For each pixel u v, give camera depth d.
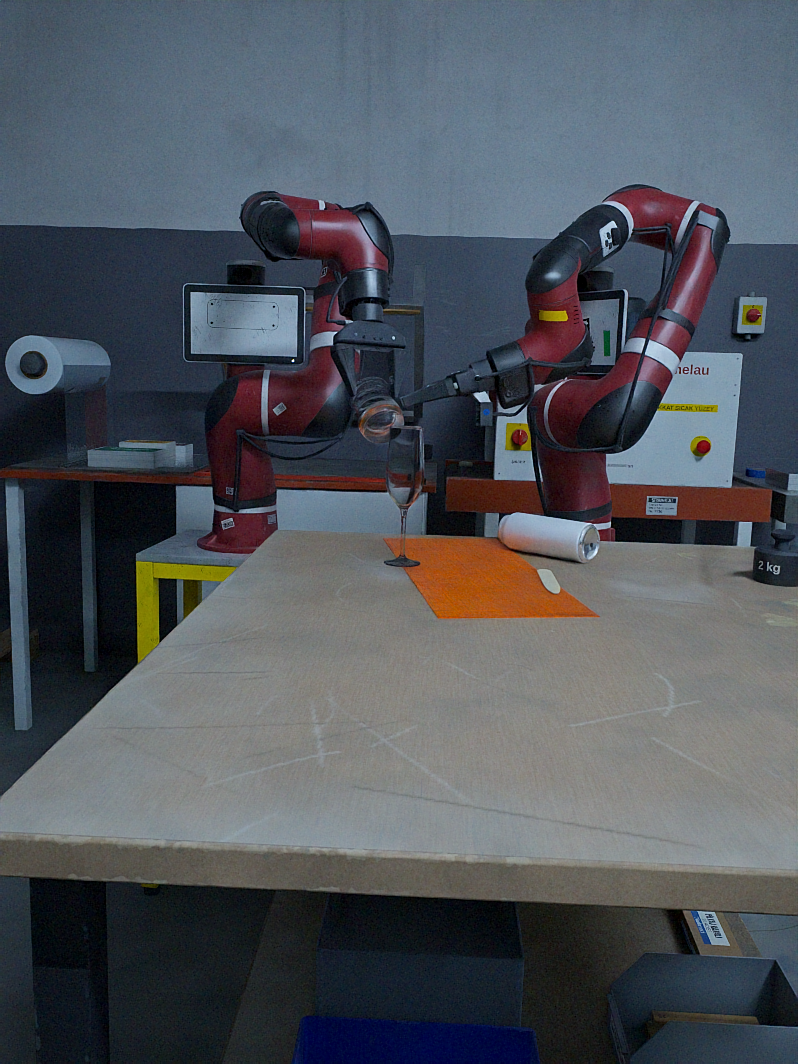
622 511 2.824
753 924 2.061
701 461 2.791
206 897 2.102
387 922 1.637
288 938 1.589
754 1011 1.378
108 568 3.788
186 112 3.491
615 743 0.795
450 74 3.432
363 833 0.628
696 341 3.550
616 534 3.681
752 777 0.735
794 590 1.400
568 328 1.593
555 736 0.807
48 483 3.741
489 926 1.634
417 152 3.481
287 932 1.606
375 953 1.360
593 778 0.725
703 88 3.405
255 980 1.478
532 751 0.773
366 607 1.225
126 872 0.612
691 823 0.656
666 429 2.780
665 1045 1.231
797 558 1.415
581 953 1.572
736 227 3.478
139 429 3.691
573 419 1.786
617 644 1.090
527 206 3.496
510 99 3.438
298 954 1.547
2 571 3.808
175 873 0.611
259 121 3.486
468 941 1.589
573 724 0.836
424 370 3.609
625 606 1.272
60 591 3.812
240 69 3.459
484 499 2.835
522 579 1.411
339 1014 1.378
